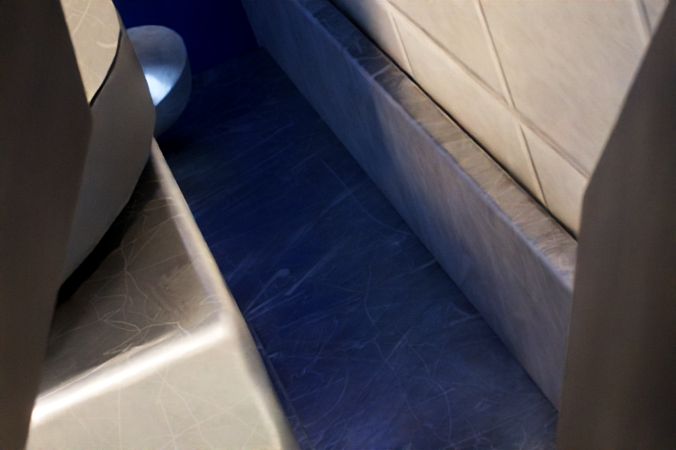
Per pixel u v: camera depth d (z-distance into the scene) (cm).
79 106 7.4
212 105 101.0
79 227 42.9
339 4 81.1
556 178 53.9
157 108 95.0
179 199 46.5
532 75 51.2
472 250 64.7
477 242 62.9
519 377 64.7
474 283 67.5
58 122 7.0
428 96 69.1
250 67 104.5
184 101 97.1
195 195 90.2
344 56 75.2
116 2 113.0
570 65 46.6
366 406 66.6
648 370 5.2
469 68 59.4
